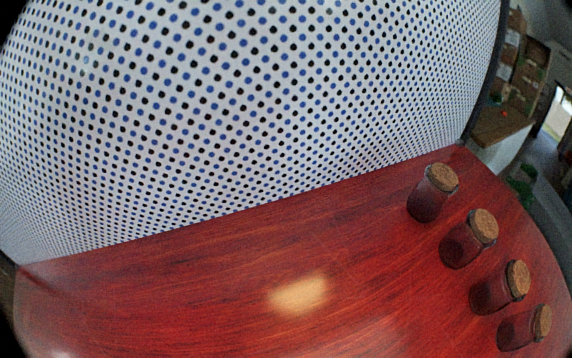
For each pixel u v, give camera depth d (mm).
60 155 105
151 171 181
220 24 115
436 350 128
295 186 290
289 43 147
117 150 145
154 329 150
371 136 273
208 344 151
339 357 145
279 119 202
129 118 133
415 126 295
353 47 167
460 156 372
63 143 101
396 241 240
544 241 174
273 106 189
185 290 194
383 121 260
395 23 154
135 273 199
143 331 144
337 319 176
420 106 264
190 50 121
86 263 188
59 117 84
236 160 218
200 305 183
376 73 198
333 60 172
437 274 198
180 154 184
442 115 303
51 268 149
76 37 54
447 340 133
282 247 241
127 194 184
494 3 123
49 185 109
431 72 220
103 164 145
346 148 272
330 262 226
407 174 330
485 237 144
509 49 918
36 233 116
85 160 129
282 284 207
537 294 112
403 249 230
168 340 145
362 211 277
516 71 967
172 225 250
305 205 288
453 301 167
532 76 778
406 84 223
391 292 192
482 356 96
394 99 236
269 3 115
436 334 143
